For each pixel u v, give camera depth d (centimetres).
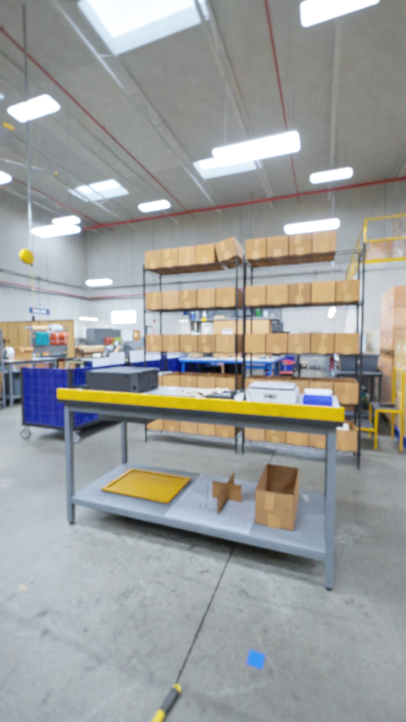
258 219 1473.4
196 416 182.5
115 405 198.1
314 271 1392.8
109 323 1797.0
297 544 168.2
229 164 1256.8
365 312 766.8
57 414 393.5
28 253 640.6
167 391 243.4
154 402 188.1
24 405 411.4
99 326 1822.5
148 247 1684.0
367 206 1313.7
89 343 1293.2
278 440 340.9
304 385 327.7
